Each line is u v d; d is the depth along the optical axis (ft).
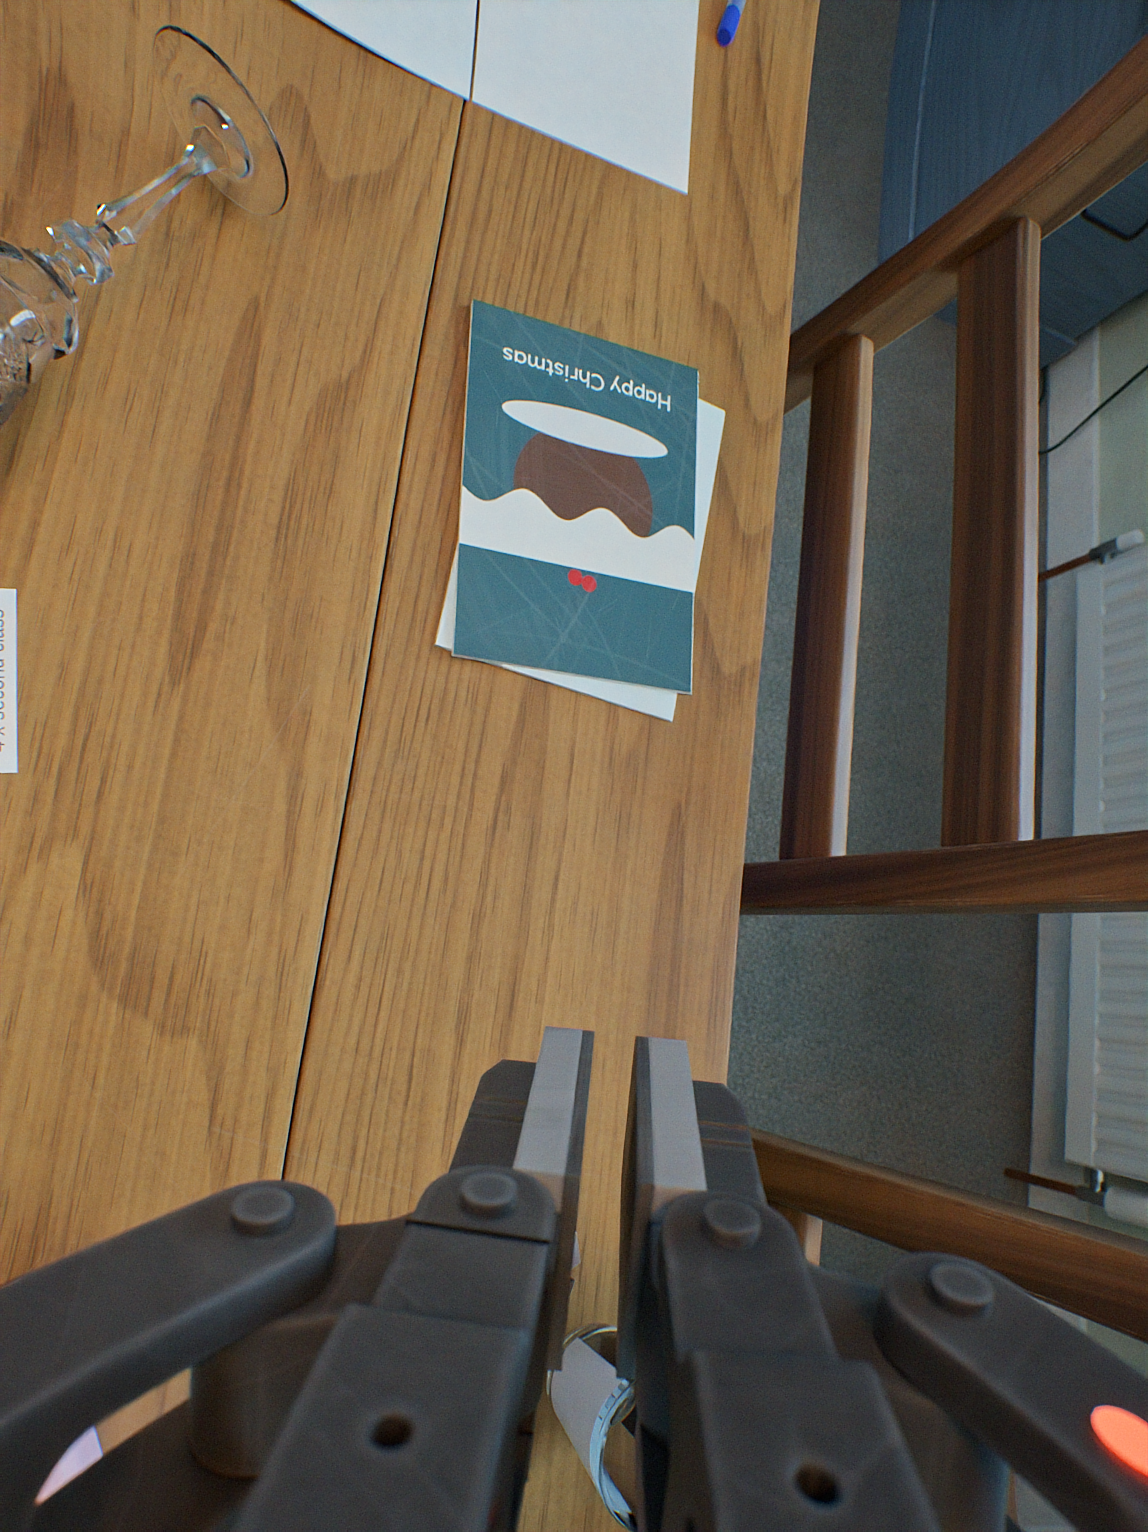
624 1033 1.200
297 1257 0.241
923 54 5.018
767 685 4.395
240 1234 0.247
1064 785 4.895
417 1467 0.165
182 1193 0.975
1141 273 4.759
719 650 1.336
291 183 1.166
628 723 1.261
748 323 1.434
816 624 1.944
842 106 5.095
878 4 5.276
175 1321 0.215
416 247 1.225
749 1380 0.192
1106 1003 4.144
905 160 4.965
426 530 1.180
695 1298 0.239
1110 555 4.682
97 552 1.022
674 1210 0.276
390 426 1.178
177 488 1.065
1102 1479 0.199
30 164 1.048
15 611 0.979
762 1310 0.237
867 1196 1.517
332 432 1.147
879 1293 0.272
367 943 1.084
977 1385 0.221
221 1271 0.233
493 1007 1.135
